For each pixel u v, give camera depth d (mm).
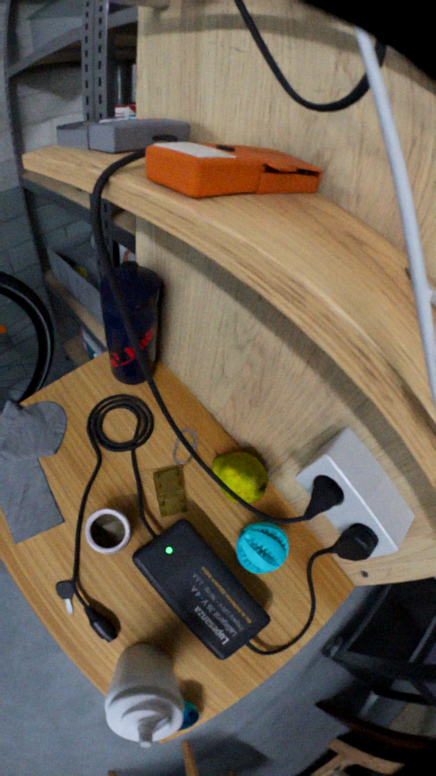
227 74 105
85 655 300
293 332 249
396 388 69
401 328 76
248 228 96
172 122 149
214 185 103
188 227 109
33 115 531
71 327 1483
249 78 98
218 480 300
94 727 706
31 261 1040
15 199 781
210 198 110
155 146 101
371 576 287
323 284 82
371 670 478
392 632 702
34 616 978
